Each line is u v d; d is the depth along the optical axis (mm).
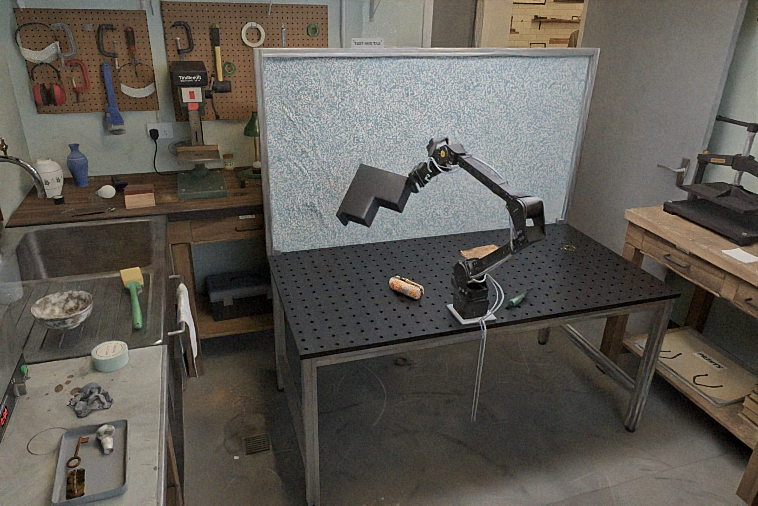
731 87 2734
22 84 2582
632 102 3056
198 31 2698
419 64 2316
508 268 2388
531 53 2420
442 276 2304
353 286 2205
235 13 2717
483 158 2596
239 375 2836
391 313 2027
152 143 2865
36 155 2721
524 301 2133
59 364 1426
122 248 2336
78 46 2569
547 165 2723
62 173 2529
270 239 2408
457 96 2428
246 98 2896
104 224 2278
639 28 2952
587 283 2282
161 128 2813
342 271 2321
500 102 2504
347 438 2456
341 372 2881
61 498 1050
